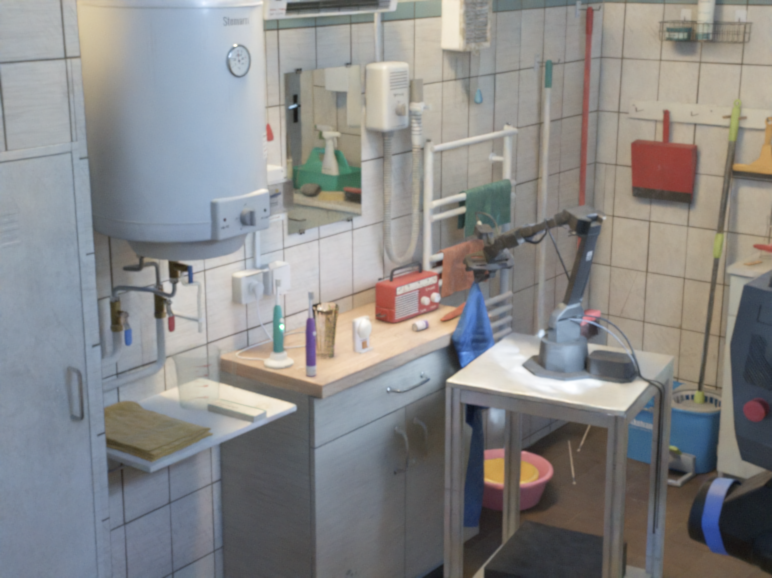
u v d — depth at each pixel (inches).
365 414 137.03
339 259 151.42
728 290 189.83
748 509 79.48
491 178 175.52
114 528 129.53
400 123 151.05
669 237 193.76
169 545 136.26
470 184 171.50
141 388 129.11
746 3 179.40
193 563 139.75
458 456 132.80
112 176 109.48
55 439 106.92
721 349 192.53
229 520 141.35
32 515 106.39
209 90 107.26
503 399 128.88
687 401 189.61
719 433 179.32
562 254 195.28
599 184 199.10
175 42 105.27
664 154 188.22
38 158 100.89
